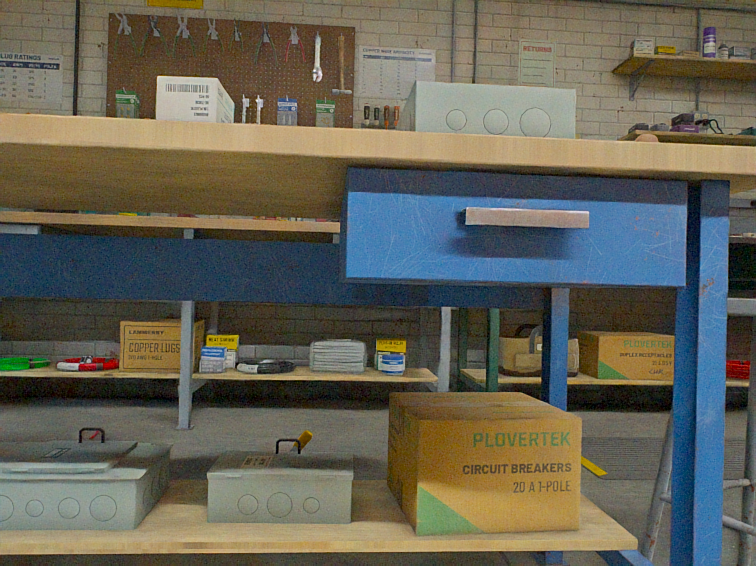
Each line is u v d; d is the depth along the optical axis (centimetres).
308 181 96.1
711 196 86.0
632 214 84.1
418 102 86.4
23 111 334.9
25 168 91.2
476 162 79.5
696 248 91.8
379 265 81.4
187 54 338.7
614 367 311.9
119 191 111.9
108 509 106.5
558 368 142.7
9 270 137.8
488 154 79.5
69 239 138.8
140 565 137.6
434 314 351.6
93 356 337.1
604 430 286.3
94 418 284.0
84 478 105.6
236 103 341.1
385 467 218.0
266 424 280.8
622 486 203.3
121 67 336.0
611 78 360.1
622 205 84.0
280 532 107.4
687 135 332.2
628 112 360.8
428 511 107.2
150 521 110.8
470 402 125.2
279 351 344.8
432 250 82.0
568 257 83.4
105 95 338.2
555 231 83.3
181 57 338.5
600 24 359.8
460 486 108.1
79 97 337.1
